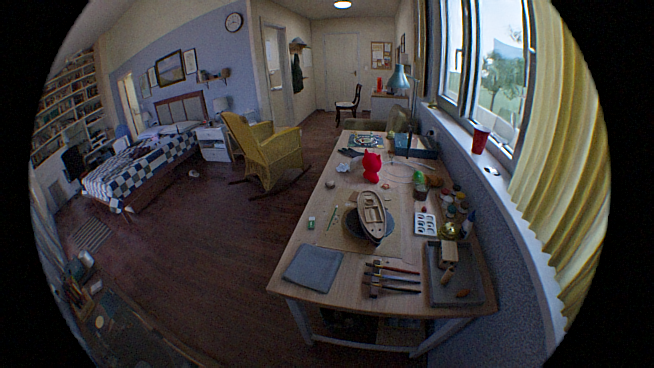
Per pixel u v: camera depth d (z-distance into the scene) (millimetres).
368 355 862
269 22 2551
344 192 926
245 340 955
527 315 251
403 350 743
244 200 2182
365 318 1065
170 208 2100
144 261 1405
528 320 237
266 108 2918
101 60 2570
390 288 499
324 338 853
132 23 2323
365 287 530
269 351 905
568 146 187
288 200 2143
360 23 3950
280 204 2092
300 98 4229
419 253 608
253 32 2248
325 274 564
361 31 4053
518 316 284
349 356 870
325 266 594
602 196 95
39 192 1153
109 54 2744
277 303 1187
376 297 491
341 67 4659
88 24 1184
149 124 3643
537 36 200
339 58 4552
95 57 2518
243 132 1874
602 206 88
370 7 3053
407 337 787
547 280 211
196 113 3109
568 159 195
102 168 2043
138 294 1103
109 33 2441
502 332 318
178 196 2314
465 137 855
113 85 3211
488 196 600
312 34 4354
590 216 123
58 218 1772
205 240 1677
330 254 629
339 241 685
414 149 1156
